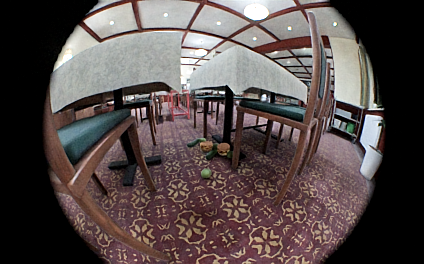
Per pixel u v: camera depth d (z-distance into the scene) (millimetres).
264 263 120
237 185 566
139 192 436
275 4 798
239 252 195
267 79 491
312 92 224
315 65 181
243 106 558
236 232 288
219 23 2051
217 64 520
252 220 337
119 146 883
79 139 61
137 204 357
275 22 1469
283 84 573
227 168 723
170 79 294
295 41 1849
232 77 424
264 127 1674
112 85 206
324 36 862
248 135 1326
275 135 1252
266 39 2577
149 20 1379
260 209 388
